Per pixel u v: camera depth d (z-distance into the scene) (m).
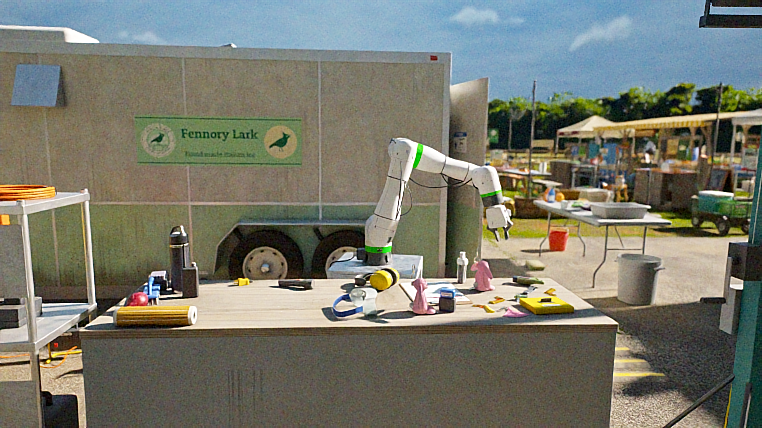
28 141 4.689
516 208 10.649
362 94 4.815
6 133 4.667
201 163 4.807
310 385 1.753
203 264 4.952
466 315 1.851
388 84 4.817
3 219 3.265
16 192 1.743
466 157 4.861
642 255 5.165
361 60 4.765
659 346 3.927
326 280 2.293
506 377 1.795
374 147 4.893
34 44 4.570
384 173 4.936
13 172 4.720
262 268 4.744
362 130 4.863
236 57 4.691
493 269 6.228
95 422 1.724
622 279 5.002
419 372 1.772
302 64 4.741
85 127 4.702
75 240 4.843
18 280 1.668
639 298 4.912
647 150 10.889
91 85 4.653
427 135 4.909
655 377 3.376
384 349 1.752
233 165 4.828
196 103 4.732
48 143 4.699
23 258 1.659
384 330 1.740
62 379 3.291
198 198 4.858
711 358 3.727
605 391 1.827
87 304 2.092
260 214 4.917
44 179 4.745
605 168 16.592
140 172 4.790
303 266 5.018
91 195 4.792
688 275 6.068
